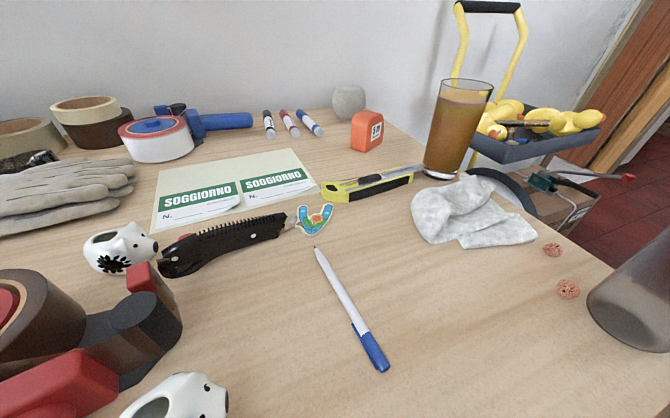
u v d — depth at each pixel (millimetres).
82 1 443
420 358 202
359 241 301
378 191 373
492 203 360
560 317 232
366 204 358
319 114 652
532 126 630
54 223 299
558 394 185
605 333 221
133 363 183
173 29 510
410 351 206
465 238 297
